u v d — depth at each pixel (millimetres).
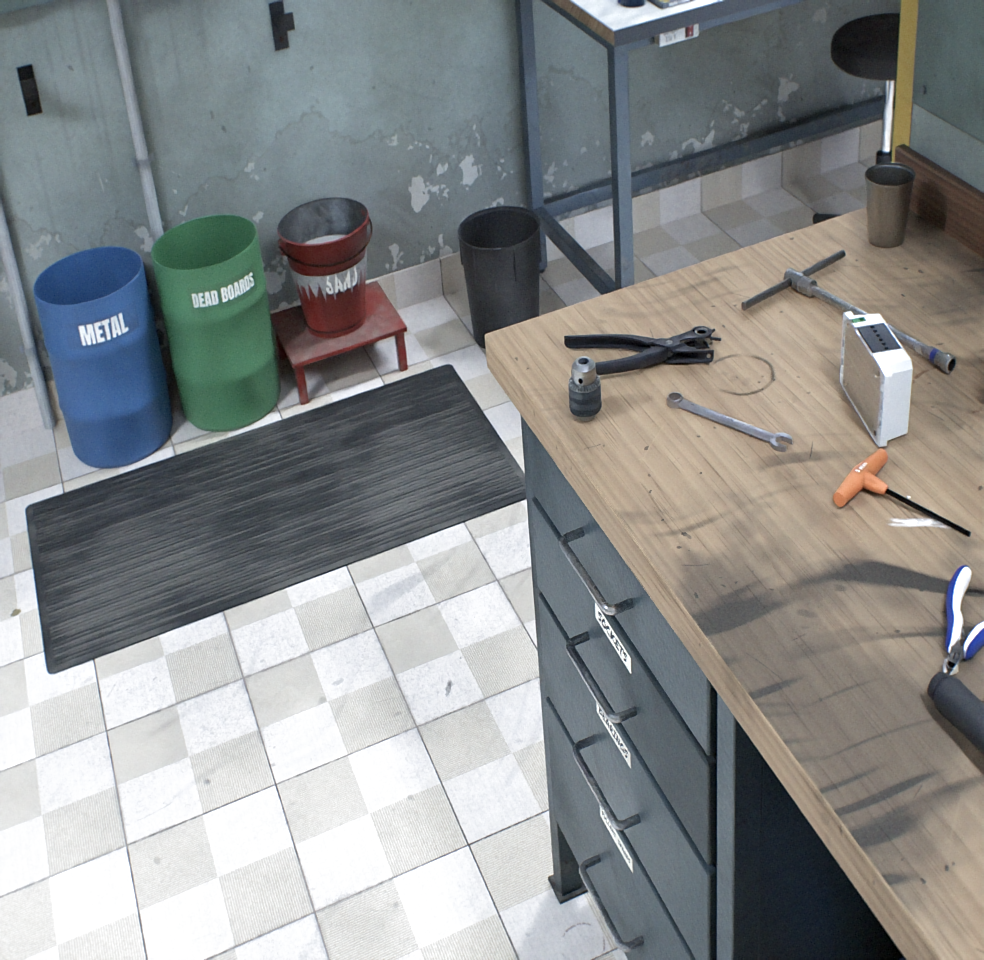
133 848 2587
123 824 2637
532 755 2653
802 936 1729
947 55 1935
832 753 1273
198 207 3743
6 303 3650
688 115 4207
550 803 2319
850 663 1360
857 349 1665
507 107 3970
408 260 4045
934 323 1828
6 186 3531
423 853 2499
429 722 2754
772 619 1422
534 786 2592
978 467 1578
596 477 1648
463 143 3963
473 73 3889
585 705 1990
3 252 3555
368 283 3976
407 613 3019
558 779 2221
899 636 1381
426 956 2328
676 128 4209
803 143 4405
